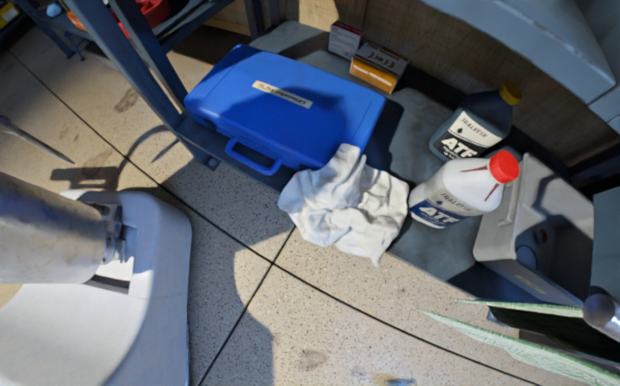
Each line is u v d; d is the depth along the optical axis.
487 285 0.381
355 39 0.506
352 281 0.574
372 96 0.435
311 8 0.612
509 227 0.314
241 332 0.522
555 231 0.413
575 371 0.092
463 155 0.422
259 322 0.533
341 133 0.401
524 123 0.529
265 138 0.398
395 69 0.490
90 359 0.251
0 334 0.223
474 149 0.393
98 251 0.300
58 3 0.611
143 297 0.371
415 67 0.617
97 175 0.664
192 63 0.843
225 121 0.413
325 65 0.567
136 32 0.364
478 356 0.487
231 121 0.410
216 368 0.484
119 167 0.676
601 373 0.063
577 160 0.480
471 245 0.411
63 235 0.233
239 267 0.582
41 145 0.344
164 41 0.447
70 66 0.896
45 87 0.849
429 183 0.354
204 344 0.505
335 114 0.417
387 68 0.490
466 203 0.291
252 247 0.601
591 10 0.056
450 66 0.546
